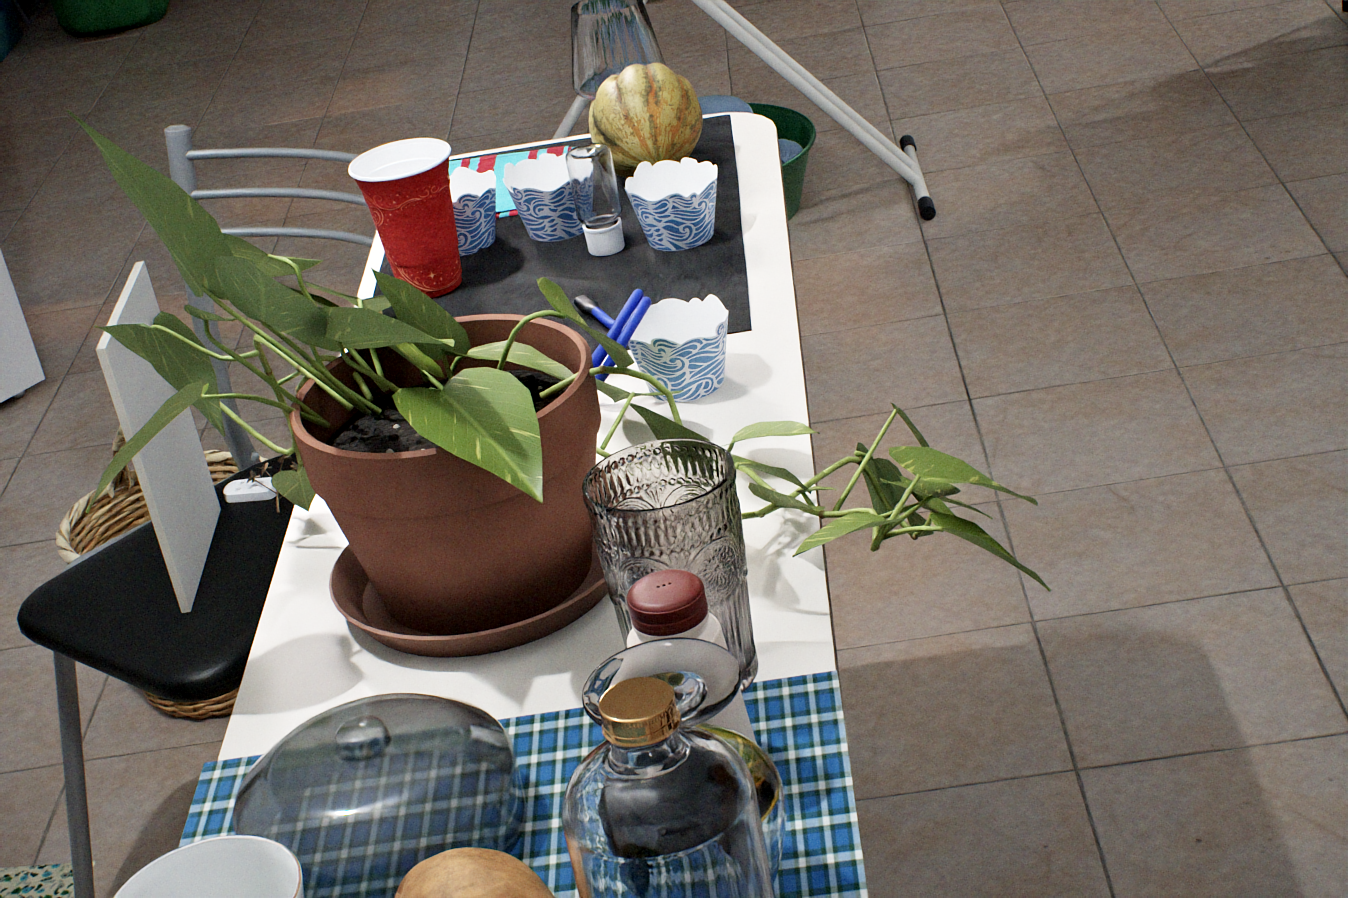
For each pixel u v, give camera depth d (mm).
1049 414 3231
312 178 4682
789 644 1211
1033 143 4174
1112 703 2589
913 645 2763
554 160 1814
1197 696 2574
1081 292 3575
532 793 1128
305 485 1418
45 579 3303
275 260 1303
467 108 4922
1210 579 2783
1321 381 3181
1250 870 2298
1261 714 2524
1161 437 3117
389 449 1264
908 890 2358
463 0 5694
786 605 1246
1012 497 3041
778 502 1274
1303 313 3377
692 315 1526
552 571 1263
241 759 1201
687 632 1067
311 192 2365
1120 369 3317
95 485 3555
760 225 1743
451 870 984
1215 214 3750
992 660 2706
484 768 1155
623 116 1818
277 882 967
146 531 2382
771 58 3936
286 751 1200
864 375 3442
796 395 1473
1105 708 2582
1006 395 3305
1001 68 4567
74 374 3967
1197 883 2294
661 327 1528
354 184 4606
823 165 4258
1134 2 4789
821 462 3219
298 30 5700
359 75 5273
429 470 1190
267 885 971
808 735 1132
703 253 1709
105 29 5905
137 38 5882
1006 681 2662
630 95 1817
